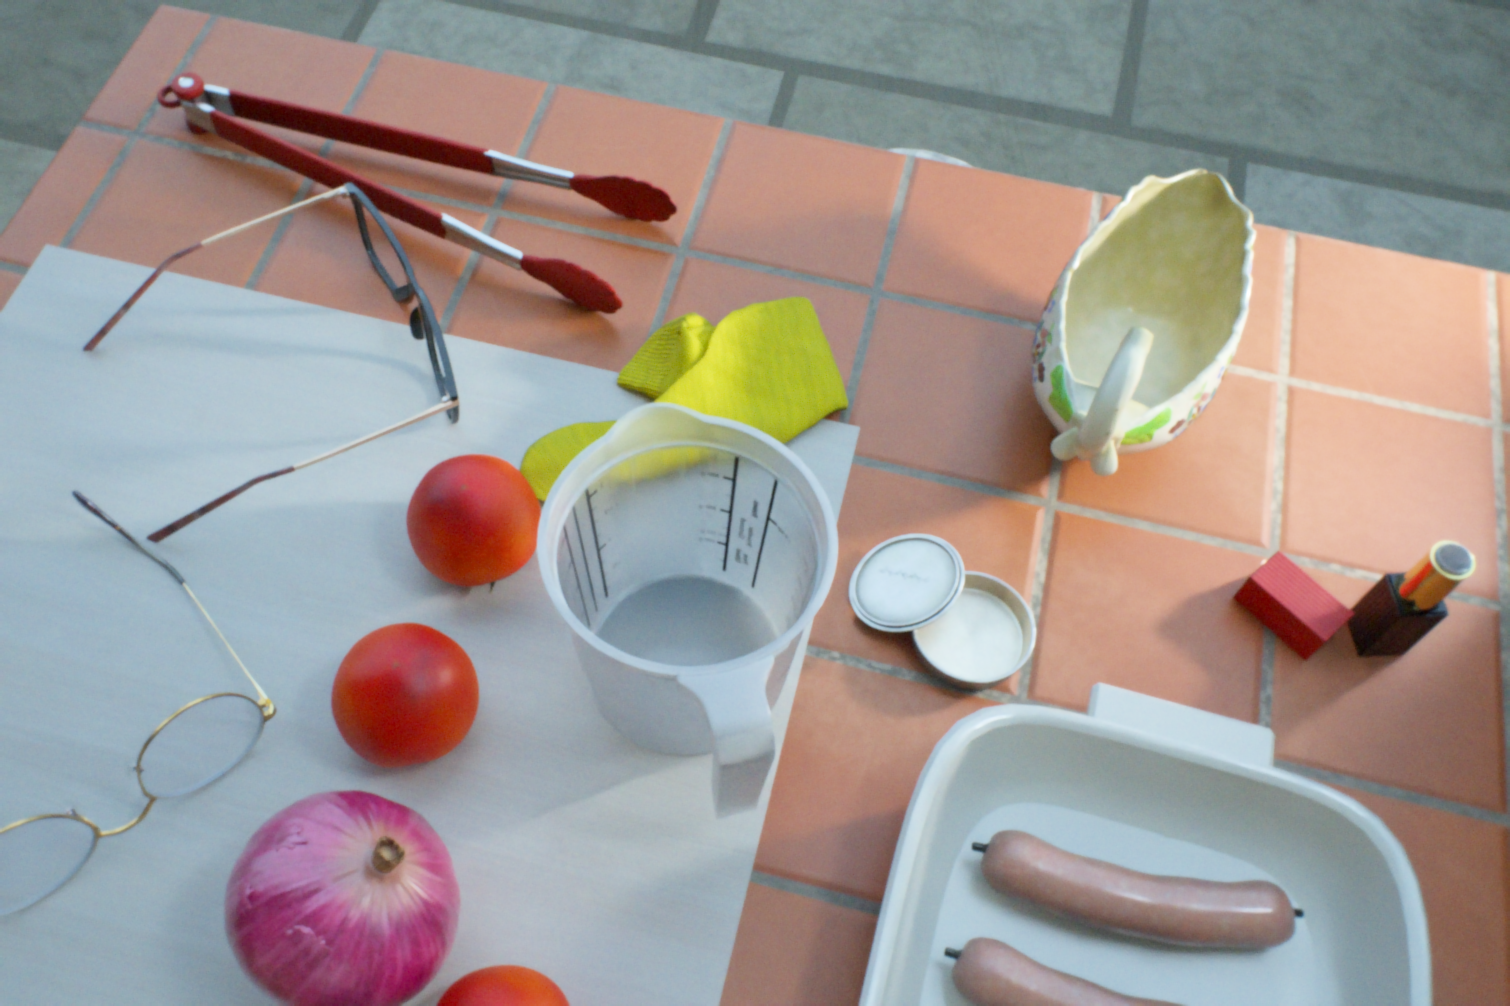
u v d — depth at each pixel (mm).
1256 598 585
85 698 563
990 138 1851
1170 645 586
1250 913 499
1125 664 581
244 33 766
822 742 560
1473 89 1919
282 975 451
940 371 657
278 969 451
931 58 1929
